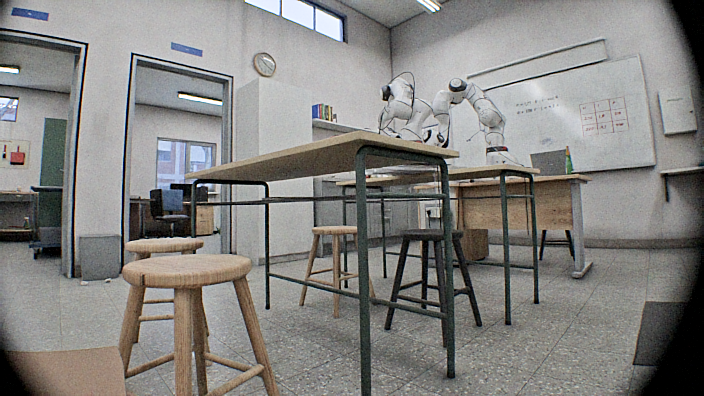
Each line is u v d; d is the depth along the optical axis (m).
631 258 2.681
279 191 3.437
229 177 1.605
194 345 0.877
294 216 3.537
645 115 3.121
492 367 1.061
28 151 5.429
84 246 2.426
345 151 0.919
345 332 1.463
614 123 3.358
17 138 5.321
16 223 5.207
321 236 3.672
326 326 1.545
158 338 1.368
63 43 2.603
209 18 3.589
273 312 1.769
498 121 2.052
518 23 4.220
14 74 4.830
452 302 1.038
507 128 4.288
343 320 1.624
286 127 3.571
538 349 1.159
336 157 1.028
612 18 3.366
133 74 3.011
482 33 4.608
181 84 5.973
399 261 1.503
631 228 3.201
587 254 3.111
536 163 2.701
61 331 1.348
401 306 1.175
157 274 0.618
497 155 2.012
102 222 2.738
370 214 4.249
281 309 1.822
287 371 1.102
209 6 3.597
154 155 7.054
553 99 3.865
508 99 4.290
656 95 3.047
